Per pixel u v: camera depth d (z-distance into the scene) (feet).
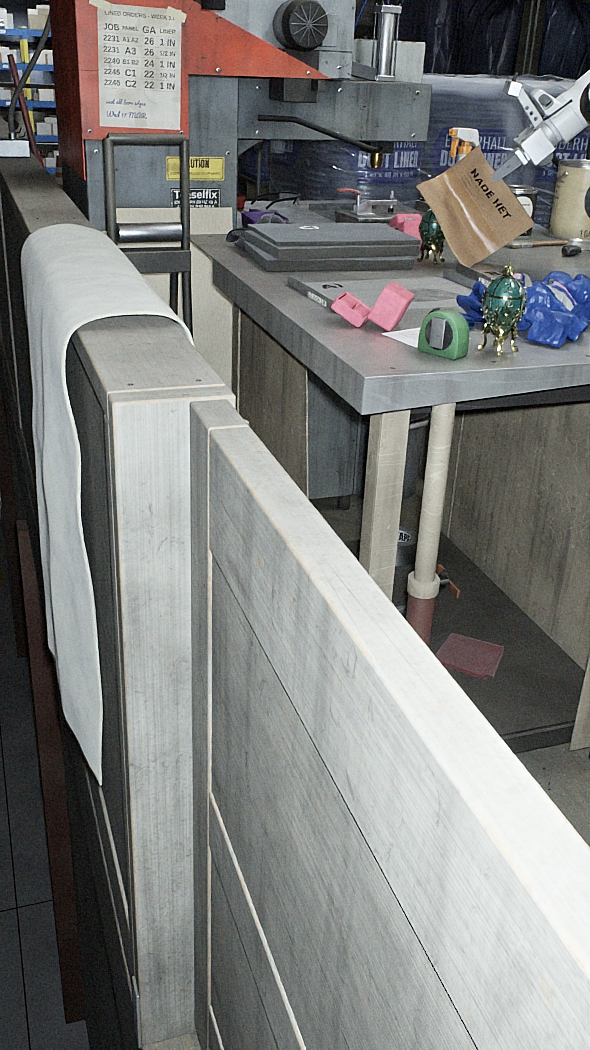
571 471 7.251
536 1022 1.498
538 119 6.700
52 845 14.641
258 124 9.095
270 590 2.694
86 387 4.372
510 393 4.864
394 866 2.008
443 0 24.813
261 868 3.213
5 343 13.752
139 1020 4.852
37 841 20.171
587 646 7.294
